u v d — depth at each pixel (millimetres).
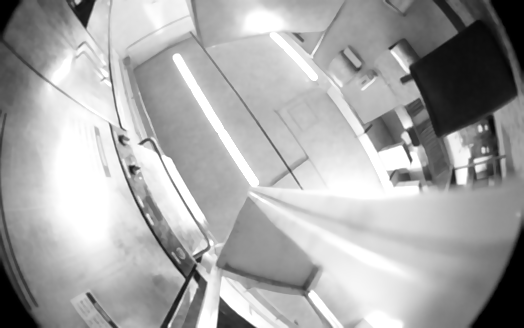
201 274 488
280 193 187
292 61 3965
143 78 3394
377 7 728
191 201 1088
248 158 3274
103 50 557
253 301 2153
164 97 3347
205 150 3208
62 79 210
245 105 3259
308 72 3864
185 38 3737
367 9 822
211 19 438
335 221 70
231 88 3568
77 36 279
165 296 254
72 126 241
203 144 3229
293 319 2513
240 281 514
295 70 3901
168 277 325
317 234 77
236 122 3405
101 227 222
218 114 3399
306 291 521
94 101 398
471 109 184
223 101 3476
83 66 341
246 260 572
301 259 594
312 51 1772
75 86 282
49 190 116
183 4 2658
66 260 86
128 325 101
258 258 579
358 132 3555
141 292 201
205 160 3167
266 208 217
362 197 58
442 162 2198
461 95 219
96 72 454
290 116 3580
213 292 355
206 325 209
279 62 3900
